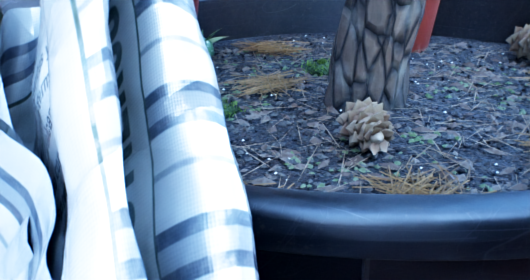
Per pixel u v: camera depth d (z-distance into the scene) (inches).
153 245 9.81
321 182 21.90
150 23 10.08
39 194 12.00
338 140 25.77
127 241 8.10
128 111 10.37
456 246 14.00
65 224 12.93
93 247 8.12
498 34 40.31
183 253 9.48
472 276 15.92
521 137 25.36
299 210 14.29
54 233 11.71
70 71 8.33
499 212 13.96
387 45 26.94
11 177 12.49
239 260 9.37
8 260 12.63
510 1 39.45
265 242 14.63
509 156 23.94
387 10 26.34
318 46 40.65
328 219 14.12
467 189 21.23
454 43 40.58
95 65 8.23
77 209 8.36
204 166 9.68
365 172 22.84
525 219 13.92
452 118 27.83
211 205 9.48
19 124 15.70
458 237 13.93
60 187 13.02
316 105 29.89
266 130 26.86
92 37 8.29
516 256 14.18
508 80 32.51
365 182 22.00
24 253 12.18
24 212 12.50
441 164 23.20
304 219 14.21
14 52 15.35
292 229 14.32
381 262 15.76
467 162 23.13
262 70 36.00
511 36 36.02
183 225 9.53
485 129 26.32
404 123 27.22
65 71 8.39
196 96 9.92
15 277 12.46
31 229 12.29
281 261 16.30
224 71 35.97
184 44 10.11
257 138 25.98
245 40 43.20
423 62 36.52
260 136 26.08
